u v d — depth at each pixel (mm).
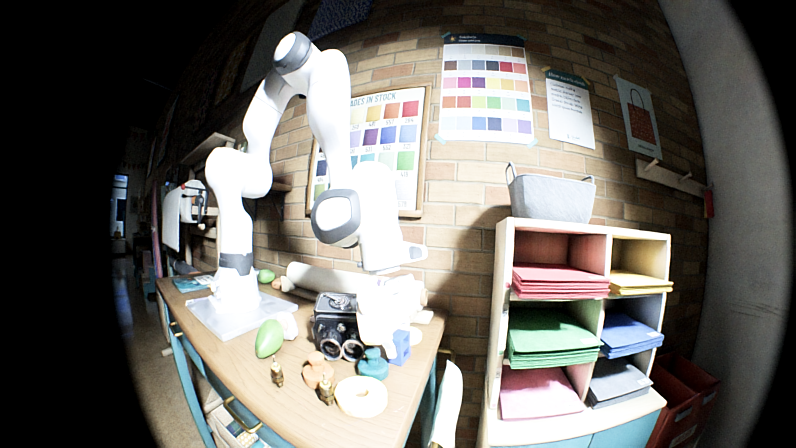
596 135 716
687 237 656
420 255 432
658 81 651
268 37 876
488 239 770
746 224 349
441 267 788
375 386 299
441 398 437
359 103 803
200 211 679
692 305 649
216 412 416
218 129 986
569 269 571
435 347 508
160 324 739
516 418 437
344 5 796
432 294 793
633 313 571
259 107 356
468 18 761
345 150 459
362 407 245
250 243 437
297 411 205
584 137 719
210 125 1016
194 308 278
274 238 879
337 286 642
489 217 769
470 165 773
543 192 515
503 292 482
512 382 579
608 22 676
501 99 754
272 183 720
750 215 321
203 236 1015
